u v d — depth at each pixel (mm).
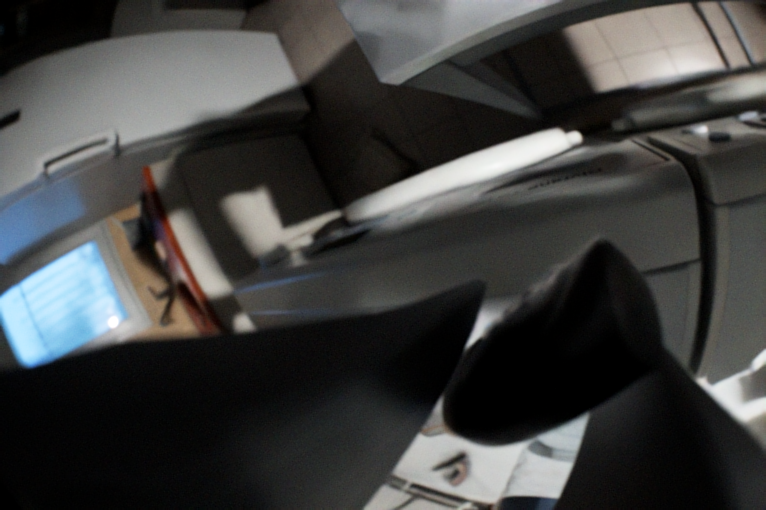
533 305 50
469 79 153
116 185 733
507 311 61
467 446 291
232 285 907
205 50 775
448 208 231
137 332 944
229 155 966
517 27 84
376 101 1050
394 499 469
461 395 51
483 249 171
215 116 820
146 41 558
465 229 178
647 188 104
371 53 111
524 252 157
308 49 1077
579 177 149
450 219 196
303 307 327
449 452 323
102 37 685
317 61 1088
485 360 53
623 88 485
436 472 368
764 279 61
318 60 1083
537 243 150
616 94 506
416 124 1014
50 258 619
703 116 154
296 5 970
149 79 603
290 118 1173
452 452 319
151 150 712
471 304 53
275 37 1065
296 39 1078
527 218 151
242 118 920
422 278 208
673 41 357
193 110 751
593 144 331
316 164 1370
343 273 254
